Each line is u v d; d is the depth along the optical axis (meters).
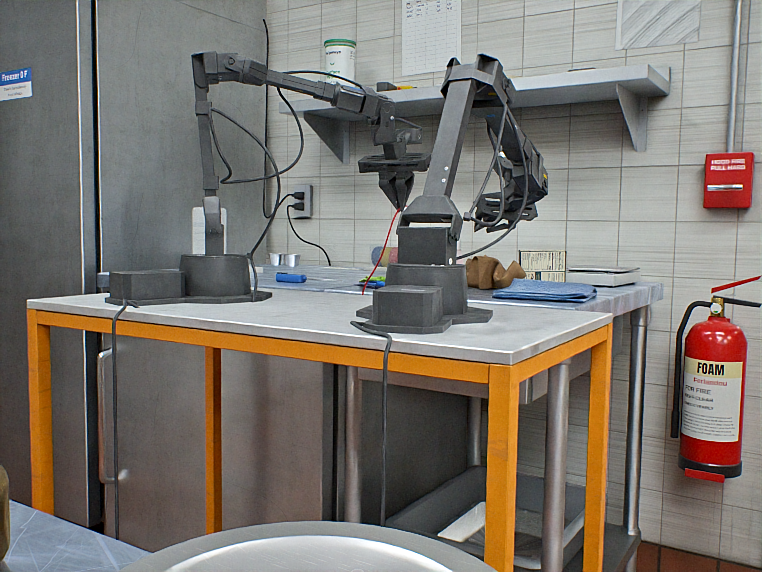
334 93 1.369
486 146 2.258
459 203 2.320
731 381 1.783
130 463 2.012
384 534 0.132
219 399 1.699
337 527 0.135
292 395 1.680
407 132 1.489
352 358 0.938
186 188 2.360
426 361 0.881
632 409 1.932
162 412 1.927
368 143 2.492
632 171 2.026
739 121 1.875
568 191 2.127
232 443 1.794
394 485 1.925
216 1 2.423
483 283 1.626
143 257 2.230
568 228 2.135
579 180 2.108
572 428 2.167
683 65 1.938
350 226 2.554
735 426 1.797
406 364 0.896
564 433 1.371
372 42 2.457
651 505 2.057
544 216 2.172
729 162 1.851
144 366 1.954
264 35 2.630
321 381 1.632
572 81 1.842
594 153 2.080
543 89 1.902
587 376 2.132
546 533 1.392
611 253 2.072
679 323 1.985
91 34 2.050
